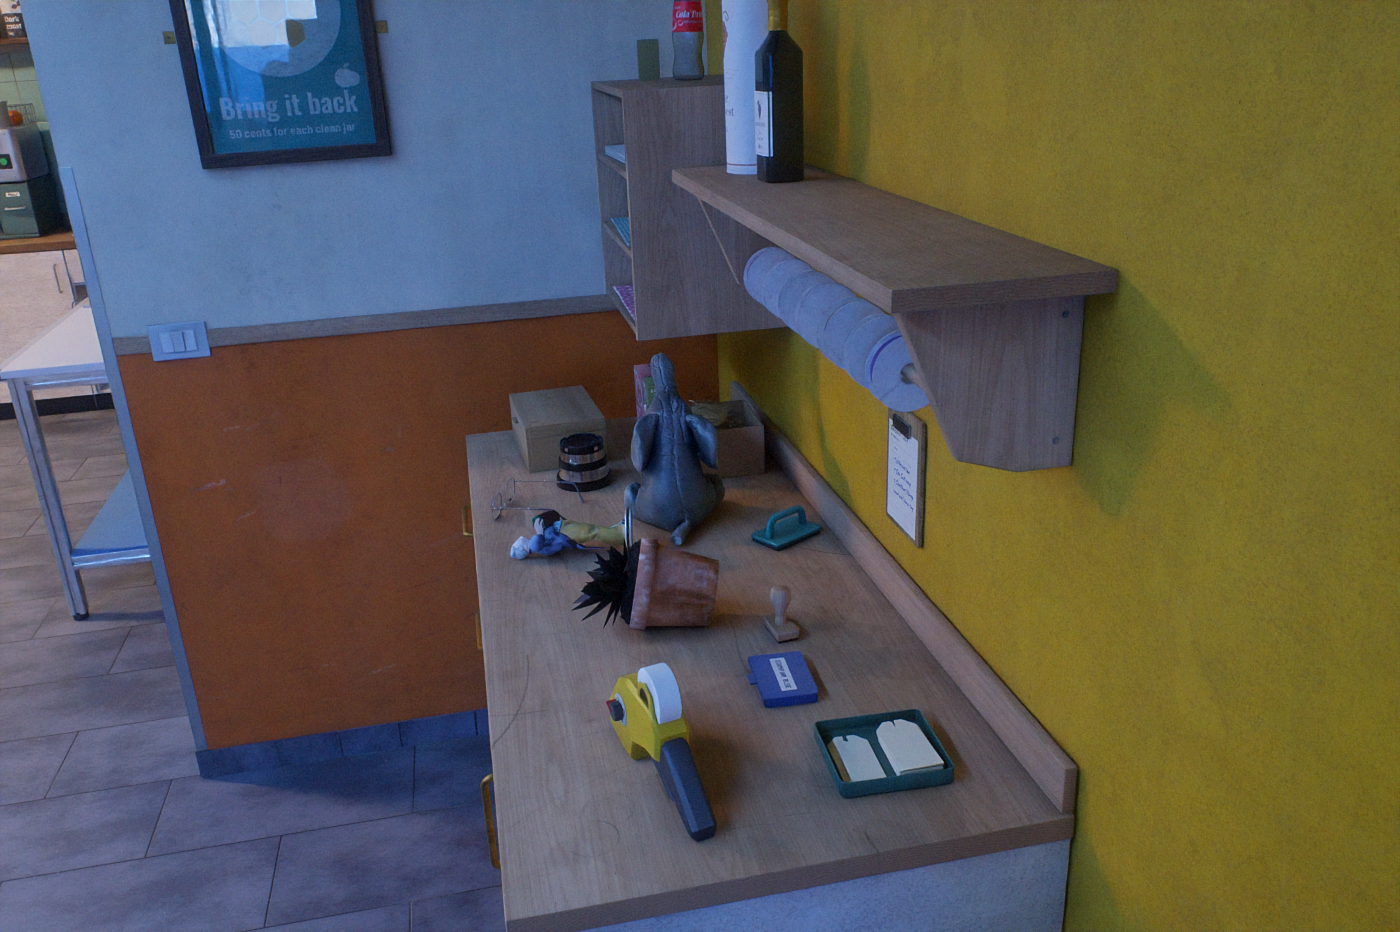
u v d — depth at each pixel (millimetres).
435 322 2586
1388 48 716
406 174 2469
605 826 1246
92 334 3760
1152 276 989
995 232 1232
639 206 1960
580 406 2328
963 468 1424
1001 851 1225
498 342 2639
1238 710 941
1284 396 845
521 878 1175
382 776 2835
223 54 2307
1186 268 941
